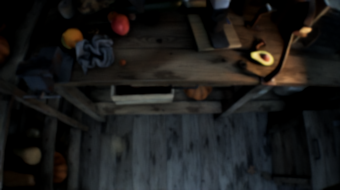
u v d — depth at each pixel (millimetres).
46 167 836
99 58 645
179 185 1313
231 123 1498
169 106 1284
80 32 648
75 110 1294
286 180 1133
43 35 680
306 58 716
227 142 1443
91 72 631
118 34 692
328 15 495
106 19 718
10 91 566
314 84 686
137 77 633
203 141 1437
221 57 681
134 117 1472
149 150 1393
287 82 666
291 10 436
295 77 675
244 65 674
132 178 1320
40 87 521
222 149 1422
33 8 731
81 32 690
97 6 672
